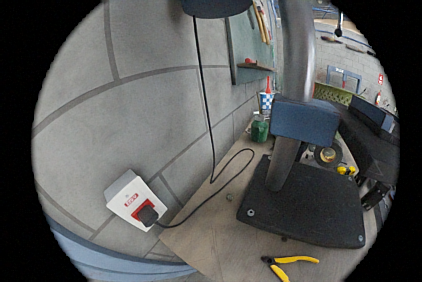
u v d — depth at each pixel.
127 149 0.165
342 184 0.202
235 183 0.332
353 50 0.868
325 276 0.067
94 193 0.114
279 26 1.699
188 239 0.209
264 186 0.270
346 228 0.111
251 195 0.256
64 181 0.068
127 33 0.093
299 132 0.141
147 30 0.117
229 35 0.306
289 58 0.105
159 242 0.261
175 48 0.182
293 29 0.074
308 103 0.118
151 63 0.156
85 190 0.099
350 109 0.115
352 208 0.137
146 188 0.166
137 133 0.176
